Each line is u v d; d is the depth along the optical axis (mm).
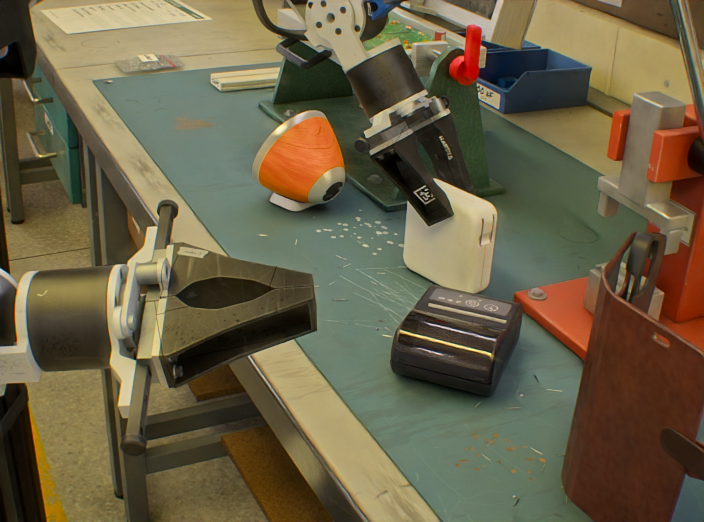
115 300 499
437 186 822
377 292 857
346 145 1164
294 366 750
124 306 491
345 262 906
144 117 1248
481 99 1385
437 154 880
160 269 511
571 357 774
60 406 2164
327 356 759
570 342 780
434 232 853
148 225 997
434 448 661
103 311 492
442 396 718
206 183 1059
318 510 1632
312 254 917
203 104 1306
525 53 1442
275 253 915
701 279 794
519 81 1330
